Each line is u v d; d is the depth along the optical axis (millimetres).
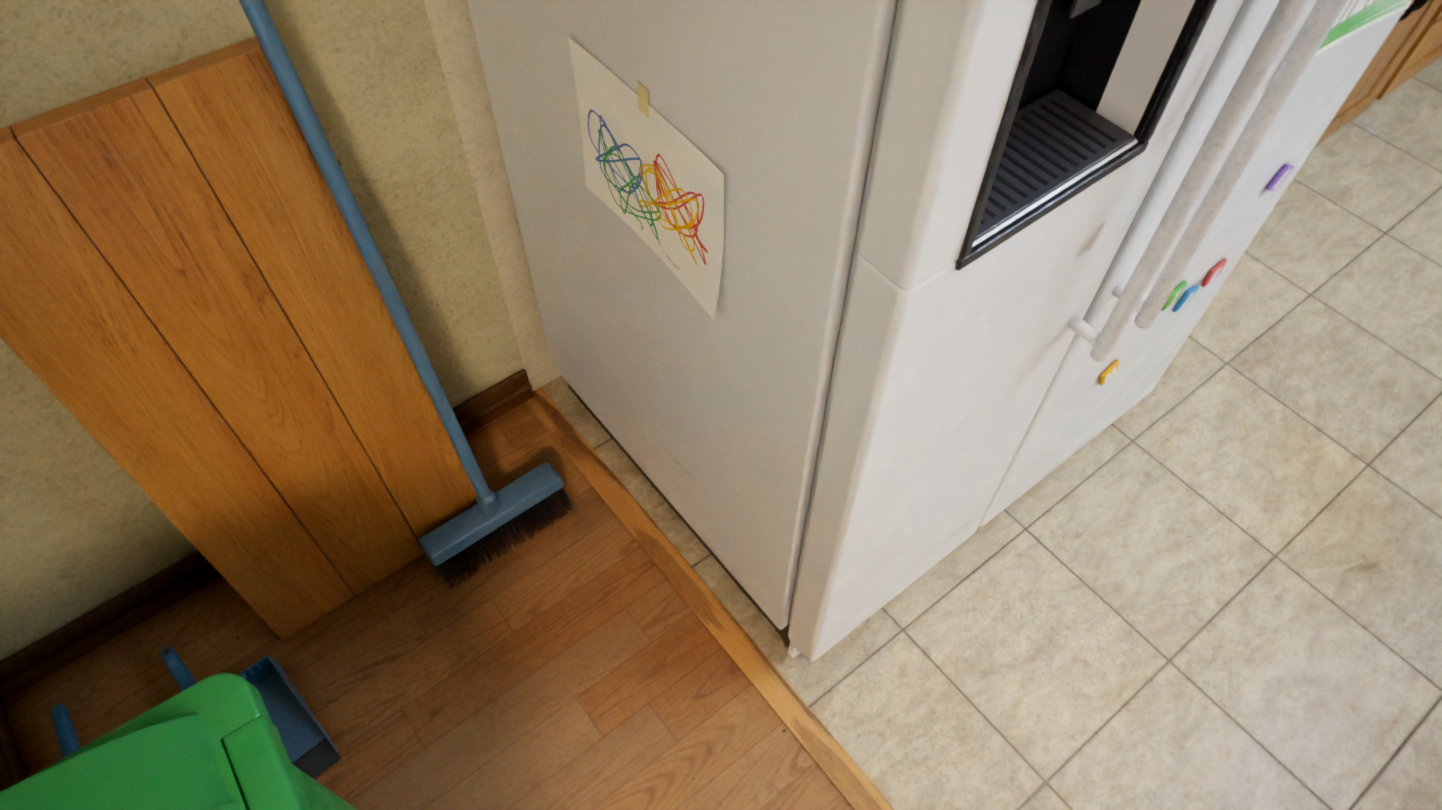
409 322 1328
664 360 1308
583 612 1652
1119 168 885
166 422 1231
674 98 904
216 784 745
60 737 1446
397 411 1471
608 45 958
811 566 1258
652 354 1336
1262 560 1724
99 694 1559
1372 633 1643
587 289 1422
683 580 1686
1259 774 1501
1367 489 1816
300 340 1303
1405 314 2084
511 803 1465
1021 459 1469
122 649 1605
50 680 1572
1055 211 854
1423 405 1936
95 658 1595
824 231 812
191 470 1298
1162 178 988
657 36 870
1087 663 1606
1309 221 2257
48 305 1055
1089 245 980
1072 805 1471
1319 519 1776
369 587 1670
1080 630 1641
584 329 1543
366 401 1420
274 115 1089
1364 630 1646
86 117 971
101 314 1097
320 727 1514
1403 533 1760
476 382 1799
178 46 1063
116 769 722
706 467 1401
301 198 1168
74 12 977
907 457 1071
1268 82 998
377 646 1612
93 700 1553
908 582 1546
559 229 1383
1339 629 1647
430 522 1671
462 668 1591
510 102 1274
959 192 703
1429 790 1489
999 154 694
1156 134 890
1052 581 1696
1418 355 2015
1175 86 826
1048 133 871
